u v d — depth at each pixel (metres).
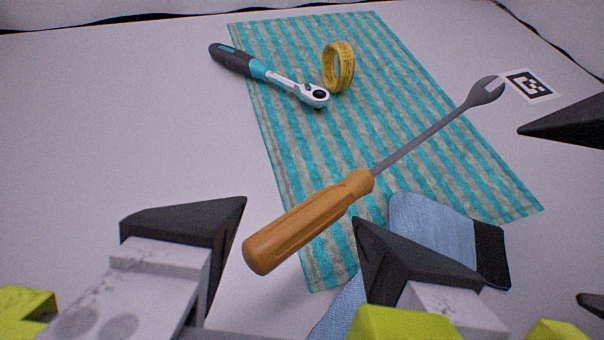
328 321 0.190
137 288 0.053
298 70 0.353
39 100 0.291
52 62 0.327
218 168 0.262
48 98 0.294
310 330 0.193
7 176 0.238
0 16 0.339
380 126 0.308
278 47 0.378
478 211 0.256
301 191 0.251
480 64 0.407
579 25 0.427
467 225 0.235
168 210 0.075
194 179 0.253
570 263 0.239
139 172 0.252
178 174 0.255
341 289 0.210
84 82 0.312
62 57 0.334
